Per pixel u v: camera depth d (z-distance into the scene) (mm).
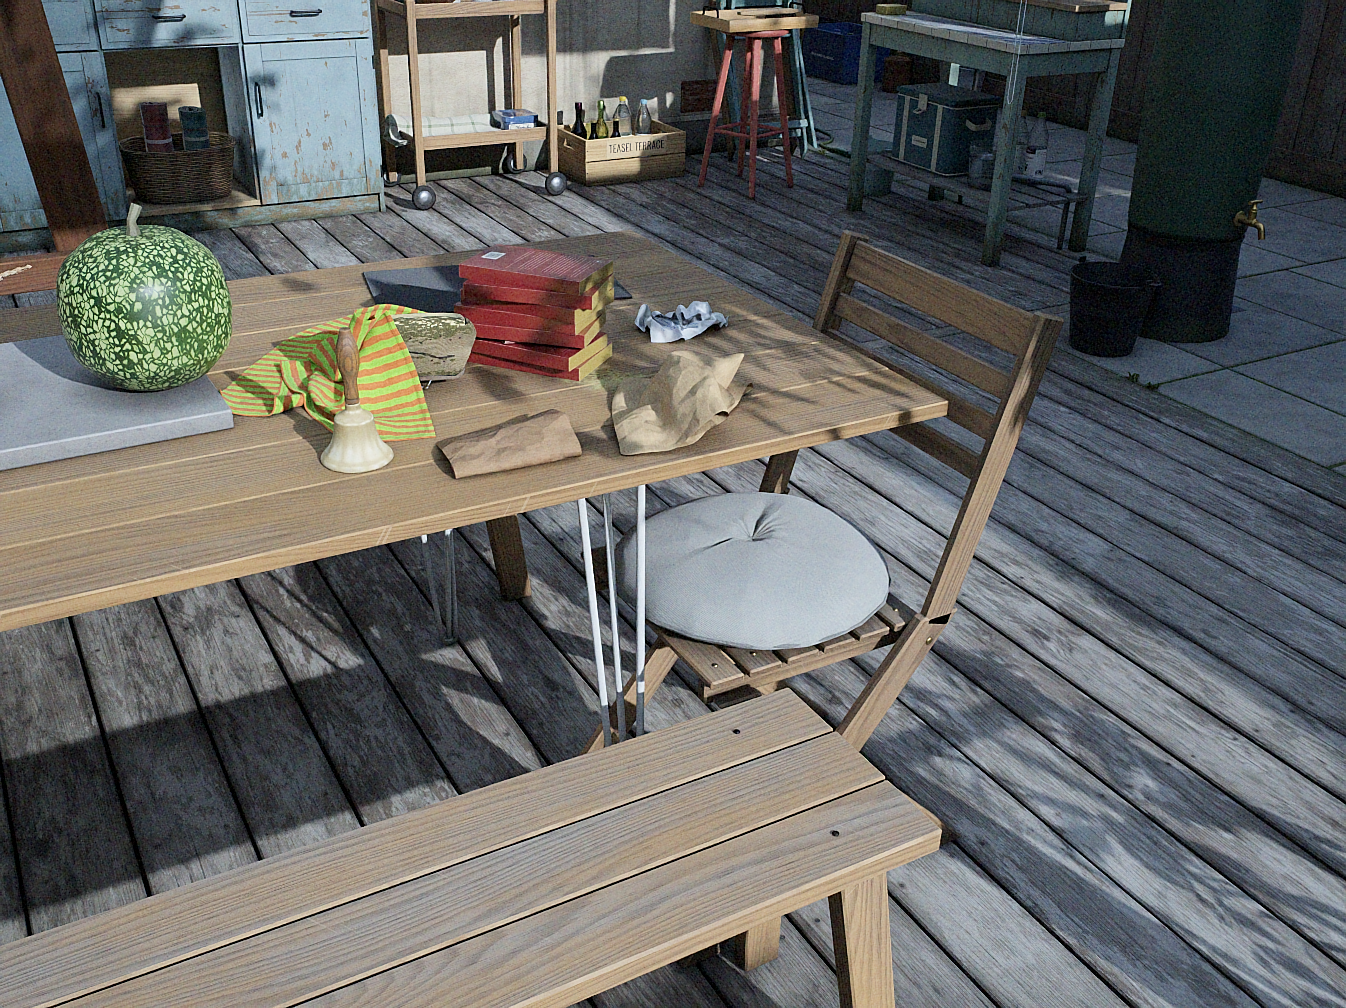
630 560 1785
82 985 1188
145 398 1582
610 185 5716
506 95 5721
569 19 5720
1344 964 1842
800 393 1719
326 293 2030
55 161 2758
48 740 2206
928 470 3237
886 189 5679
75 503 1391
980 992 1779
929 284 1800
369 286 2051
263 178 4917
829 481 3168
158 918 1262
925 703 2367
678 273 2167
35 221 4589
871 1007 1515
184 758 2173
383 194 5195
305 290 2038
